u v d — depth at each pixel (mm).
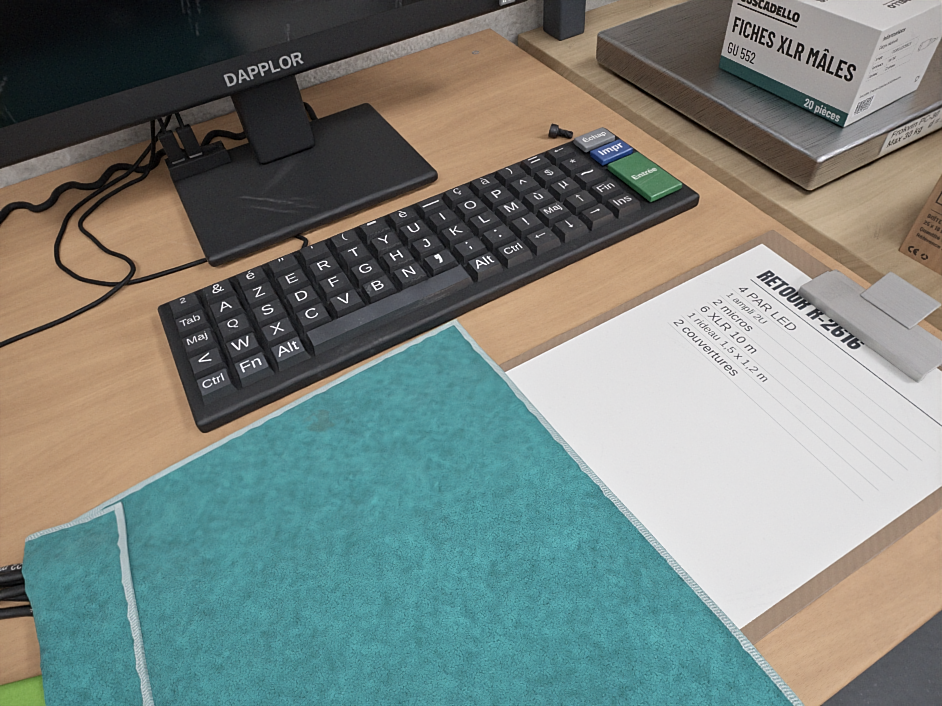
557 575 349
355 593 354
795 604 333
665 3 865
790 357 436
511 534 366
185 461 419
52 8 441
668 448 397
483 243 521
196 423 426
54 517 402
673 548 356
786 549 351
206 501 399
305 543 376
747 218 537
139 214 606
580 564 352
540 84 708
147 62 490
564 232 511
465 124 666
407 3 559
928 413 400
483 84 718
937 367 422
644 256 516
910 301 439
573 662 321
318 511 388
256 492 400
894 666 1113
